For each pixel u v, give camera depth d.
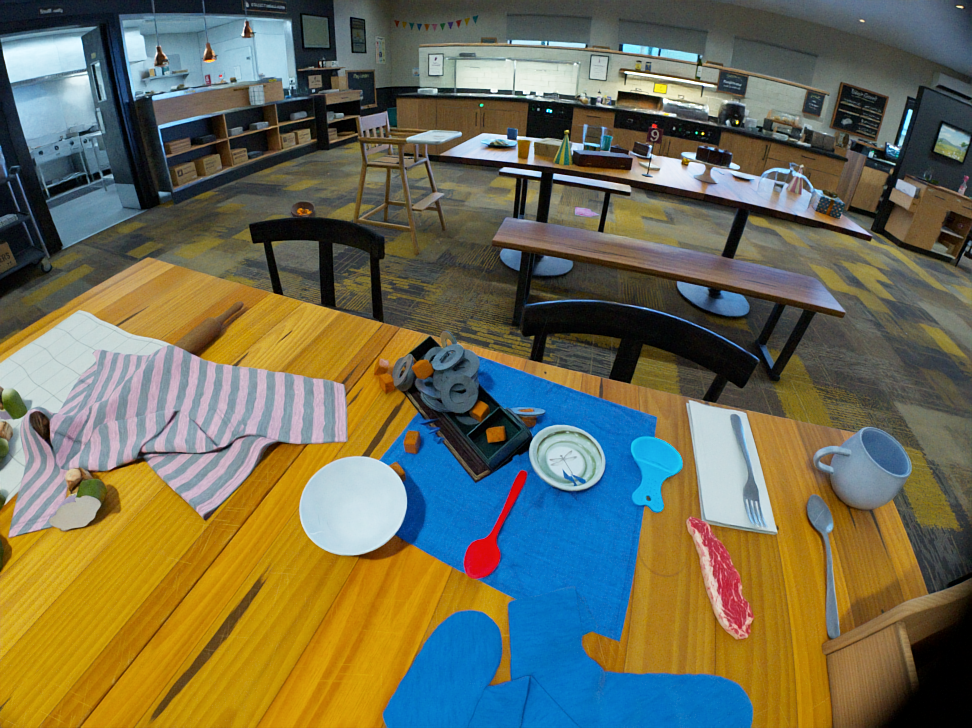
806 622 0.230
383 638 0.286
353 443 0.485
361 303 2.131
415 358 0.597
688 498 0.385
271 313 0.744
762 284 1.385
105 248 2.969
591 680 0.234
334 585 0.329
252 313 0.744
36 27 2.204
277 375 0.574
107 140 3.562
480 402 0.490
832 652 0.191
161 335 0.680
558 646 0.264
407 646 0.280
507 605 0.310
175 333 0.686
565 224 3.128
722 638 0.246
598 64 4.228
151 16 3.200
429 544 0.368
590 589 0.313
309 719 0.221
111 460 0.424
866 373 1.423
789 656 0.210
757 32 4.832
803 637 0.220
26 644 0.215
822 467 0.351
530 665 0.256
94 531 0.342
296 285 2.311
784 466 0.395
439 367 0.522
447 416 0.487
